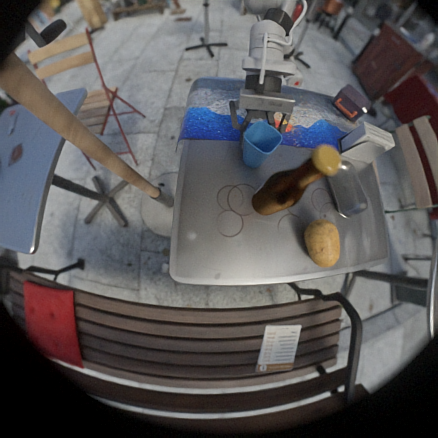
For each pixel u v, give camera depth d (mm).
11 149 326
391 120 1642
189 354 414
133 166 1105
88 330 385
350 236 332
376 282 929
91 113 722
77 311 403
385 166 1334
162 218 931
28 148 335
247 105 243
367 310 847
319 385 309
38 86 136
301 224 335
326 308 514
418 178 440
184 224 316
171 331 435
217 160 371
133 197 1027
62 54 1668
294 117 438
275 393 310
